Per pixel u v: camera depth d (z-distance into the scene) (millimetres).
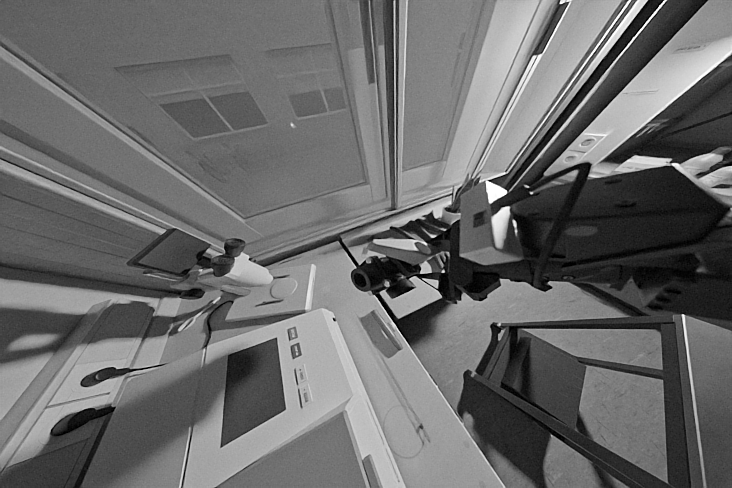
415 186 614
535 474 705
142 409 271
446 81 366
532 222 106
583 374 710
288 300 547
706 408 287
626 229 82
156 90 231
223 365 312
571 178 917
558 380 707
